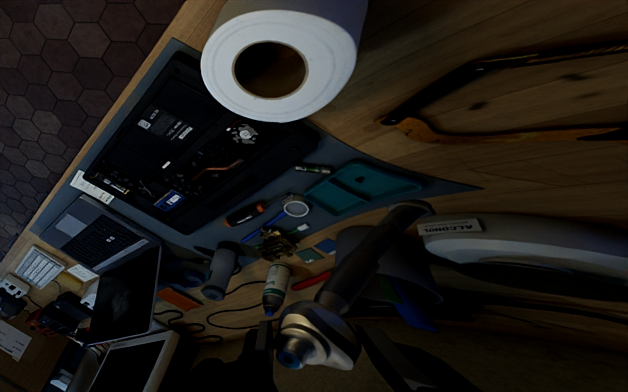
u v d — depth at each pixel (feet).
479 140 1.519
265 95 1.442
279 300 2.341
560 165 1.559
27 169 7.844
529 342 2.168
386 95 1.499
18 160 7.749
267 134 1.815
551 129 1.474
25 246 4.336
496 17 1.319
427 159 1.624
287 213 2.118
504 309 2.073
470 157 1.585
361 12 1.252
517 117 1.474
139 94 2.129
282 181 2.053
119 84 5.267
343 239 1.996
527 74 1.396
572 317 2.004
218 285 2.428
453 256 1.715
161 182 2.459
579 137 1.472
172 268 3.220
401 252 1.832
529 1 1.297
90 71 5.342
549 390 2.087
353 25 1.179
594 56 1.330
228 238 2.616
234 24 1.292
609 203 1.625
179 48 1.819
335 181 1.848
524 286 1.660
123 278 3.311
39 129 6.761
